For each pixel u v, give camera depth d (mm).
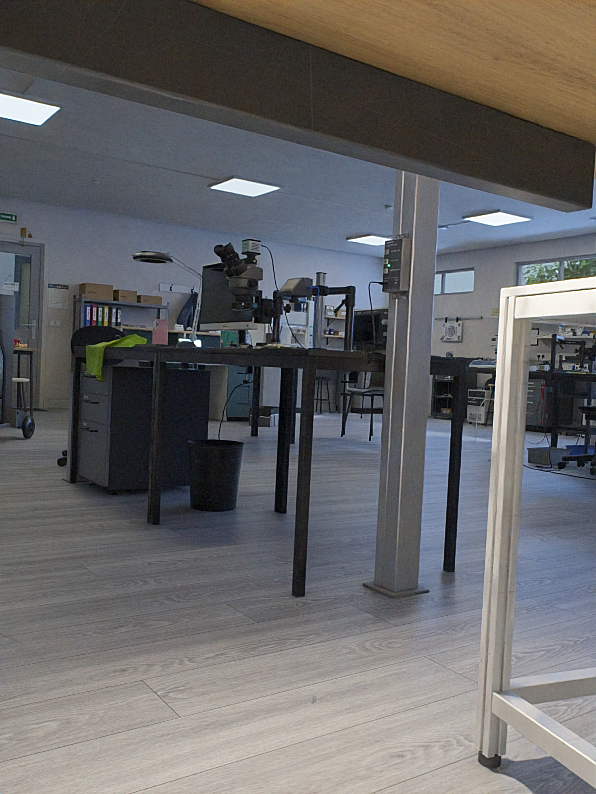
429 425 9800
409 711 1501
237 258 2885
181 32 375
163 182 8051
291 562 2600
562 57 423
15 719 1390
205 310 3855
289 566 2547
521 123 524
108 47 354
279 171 7362
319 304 2763
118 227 9981
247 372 3791
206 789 1192
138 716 1425
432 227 2273
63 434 6459
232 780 1221
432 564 2667
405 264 2229
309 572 2484
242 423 8618
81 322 9375
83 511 3287
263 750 1321
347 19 390
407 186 2258
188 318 10486
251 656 1745
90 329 4701
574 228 9424
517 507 1286
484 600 1312
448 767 1295
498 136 511
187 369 3949
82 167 7581
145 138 6482
